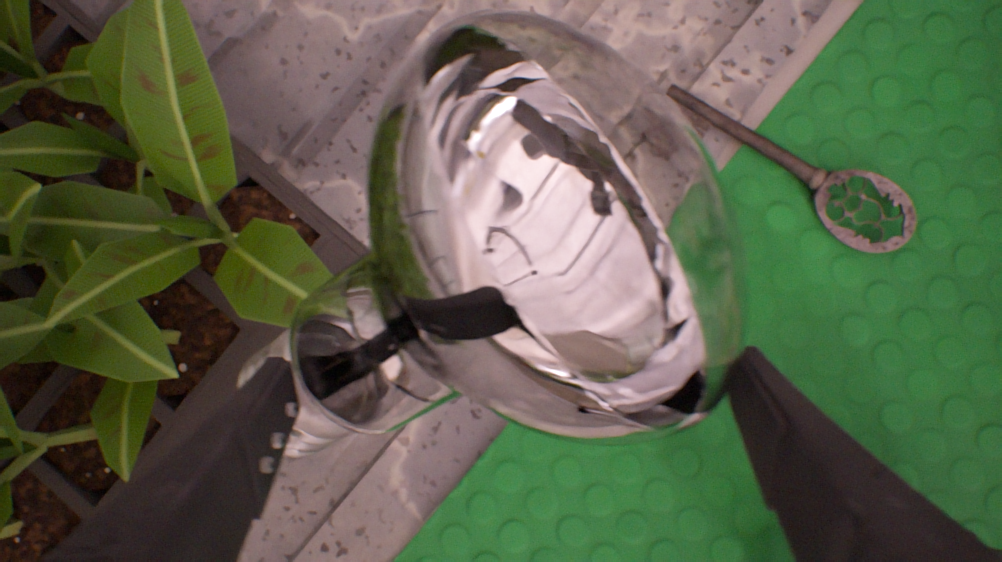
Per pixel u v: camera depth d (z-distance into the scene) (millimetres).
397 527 423
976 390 405
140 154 361
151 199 336
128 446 309
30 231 330
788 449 117
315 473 428
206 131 304
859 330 411
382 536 423
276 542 434
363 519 424
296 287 299
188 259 318
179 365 379
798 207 417
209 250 383
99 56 320
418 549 417
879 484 101
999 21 418
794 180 419
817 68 422
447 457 424
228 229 349
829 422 116
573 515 413
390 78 442
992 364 405
